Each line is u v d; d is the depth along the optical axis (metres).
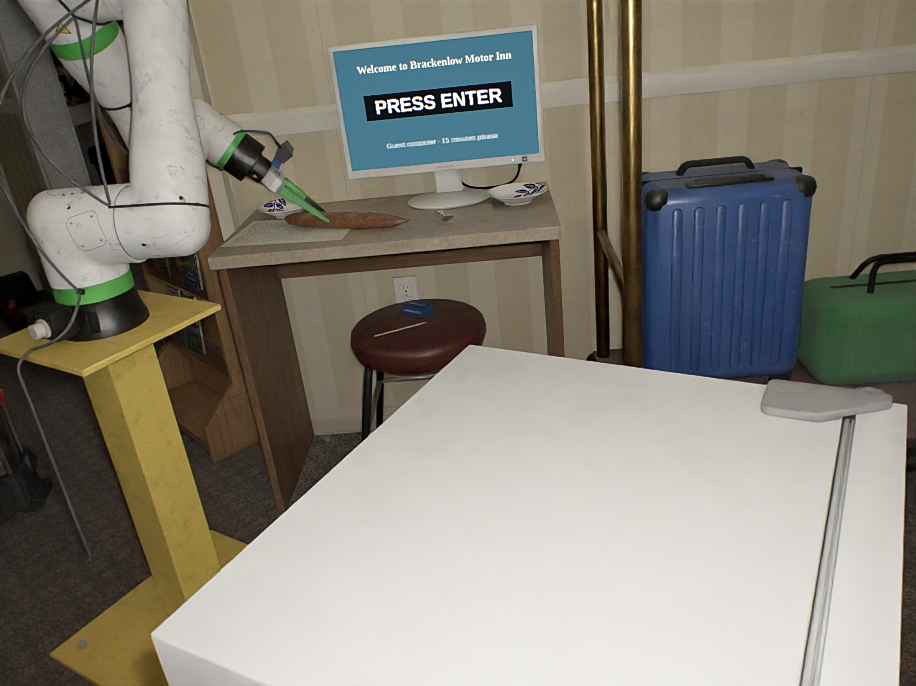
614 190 2.064
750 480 0.615
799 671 0.449
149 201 1.253
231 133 1.714
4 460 2.129
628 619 0.497
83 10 1.280
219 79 1.967
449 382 0.819
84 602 1.827
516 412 0.749
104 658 1.642
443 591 0.537
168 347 2.647
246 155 1.729
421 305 2.021
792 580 0.513
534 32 1.789
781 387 0.722
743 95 1.952
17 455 2.198
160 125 1.252
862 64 1.897
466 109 1.865
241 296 1.858
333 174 2.065
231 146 1.714
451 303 2.082
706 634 0.479
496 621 0.507
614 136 2.003
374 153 1.917
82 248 1.285
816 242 2.111
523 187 1.939
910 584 1.617
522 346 2.270
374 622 0.517
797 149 2.006
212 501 2.151
